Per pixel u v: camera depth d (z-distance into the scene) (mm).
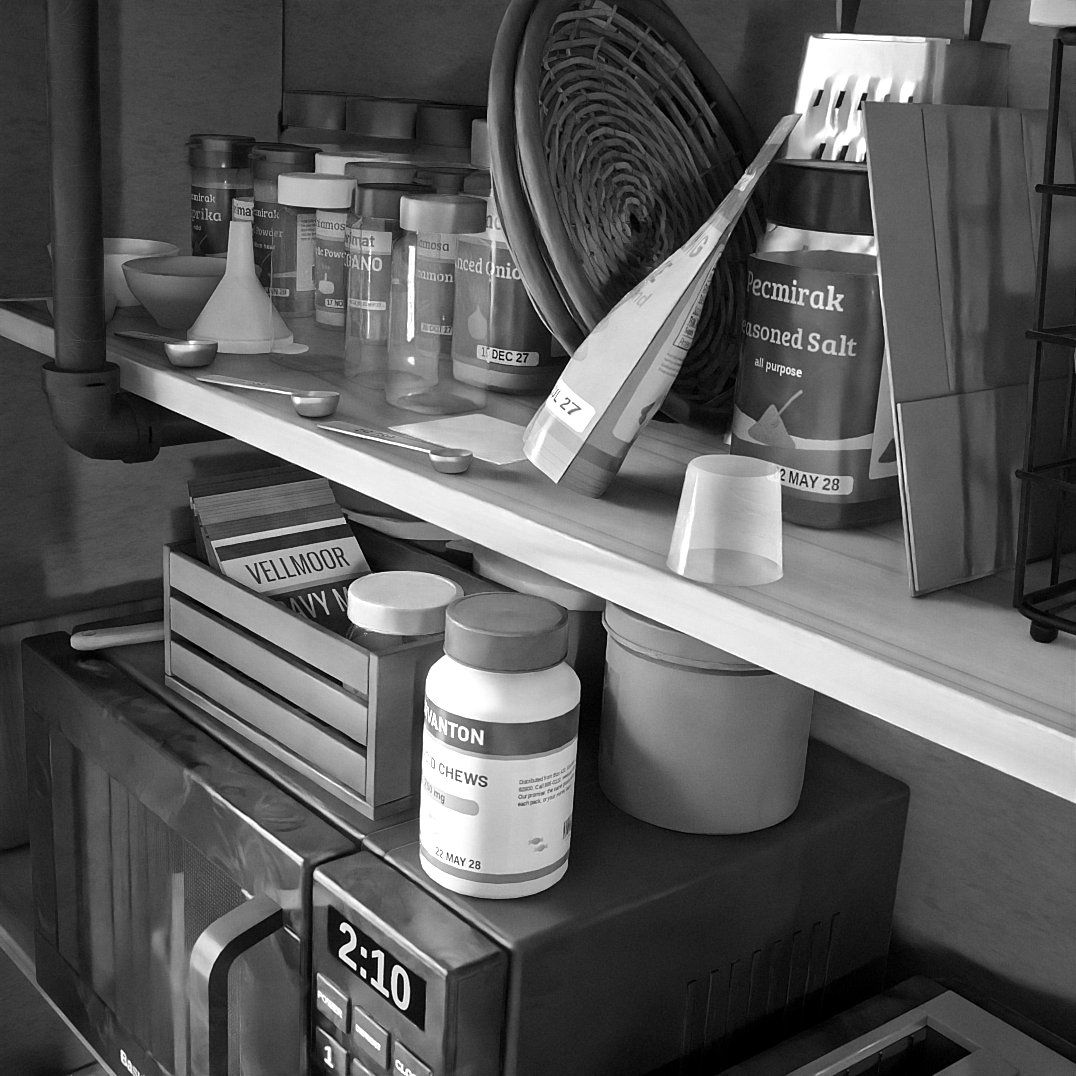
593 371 614
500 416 775
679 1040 731
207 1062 720
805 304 596
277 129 1250
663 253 799
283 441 741
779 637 512
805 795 789
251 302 897
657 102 853
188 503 1287
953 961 852
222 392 790
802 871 761
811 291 593
